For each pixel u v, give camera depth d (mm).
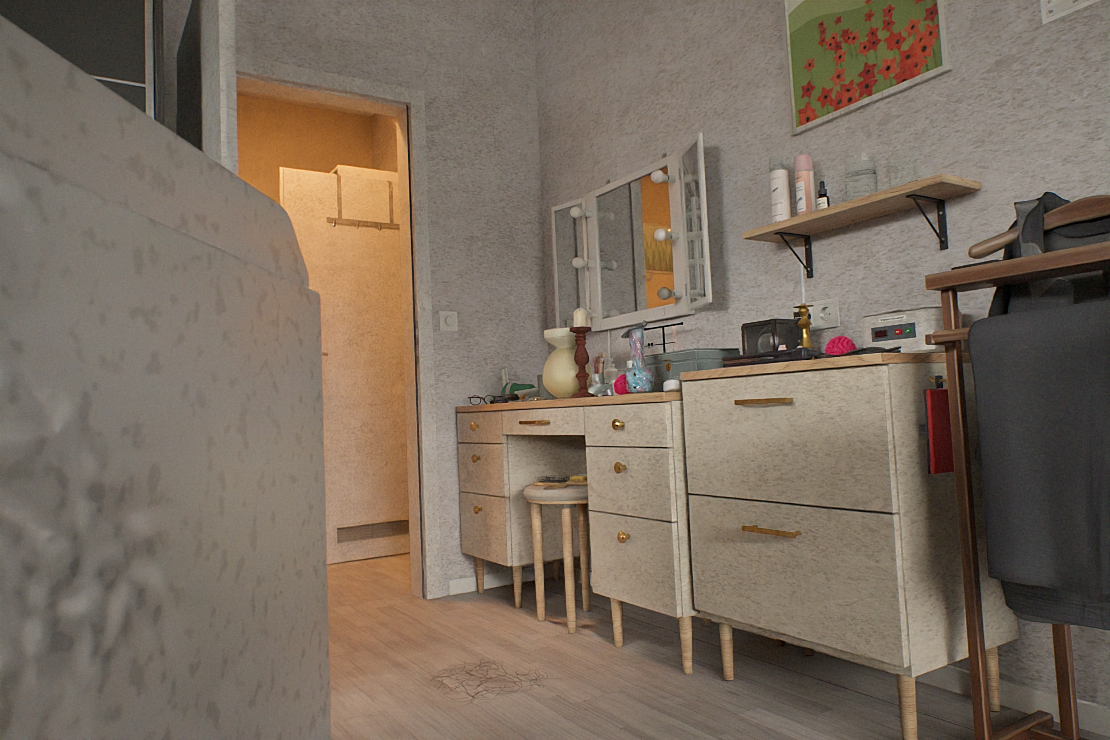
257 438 778
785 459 1749
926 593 1556
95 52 2034
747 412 1846
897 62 1966
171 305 625
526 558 2814
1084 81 1613
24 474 453
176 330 631
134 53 2083
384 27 3119
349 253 4006
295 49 2918
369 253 4064
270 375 818
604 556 2272
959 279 1488
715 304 2533
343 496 3891
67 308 498
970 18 1816
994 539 1351
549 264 3403
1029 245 1535
